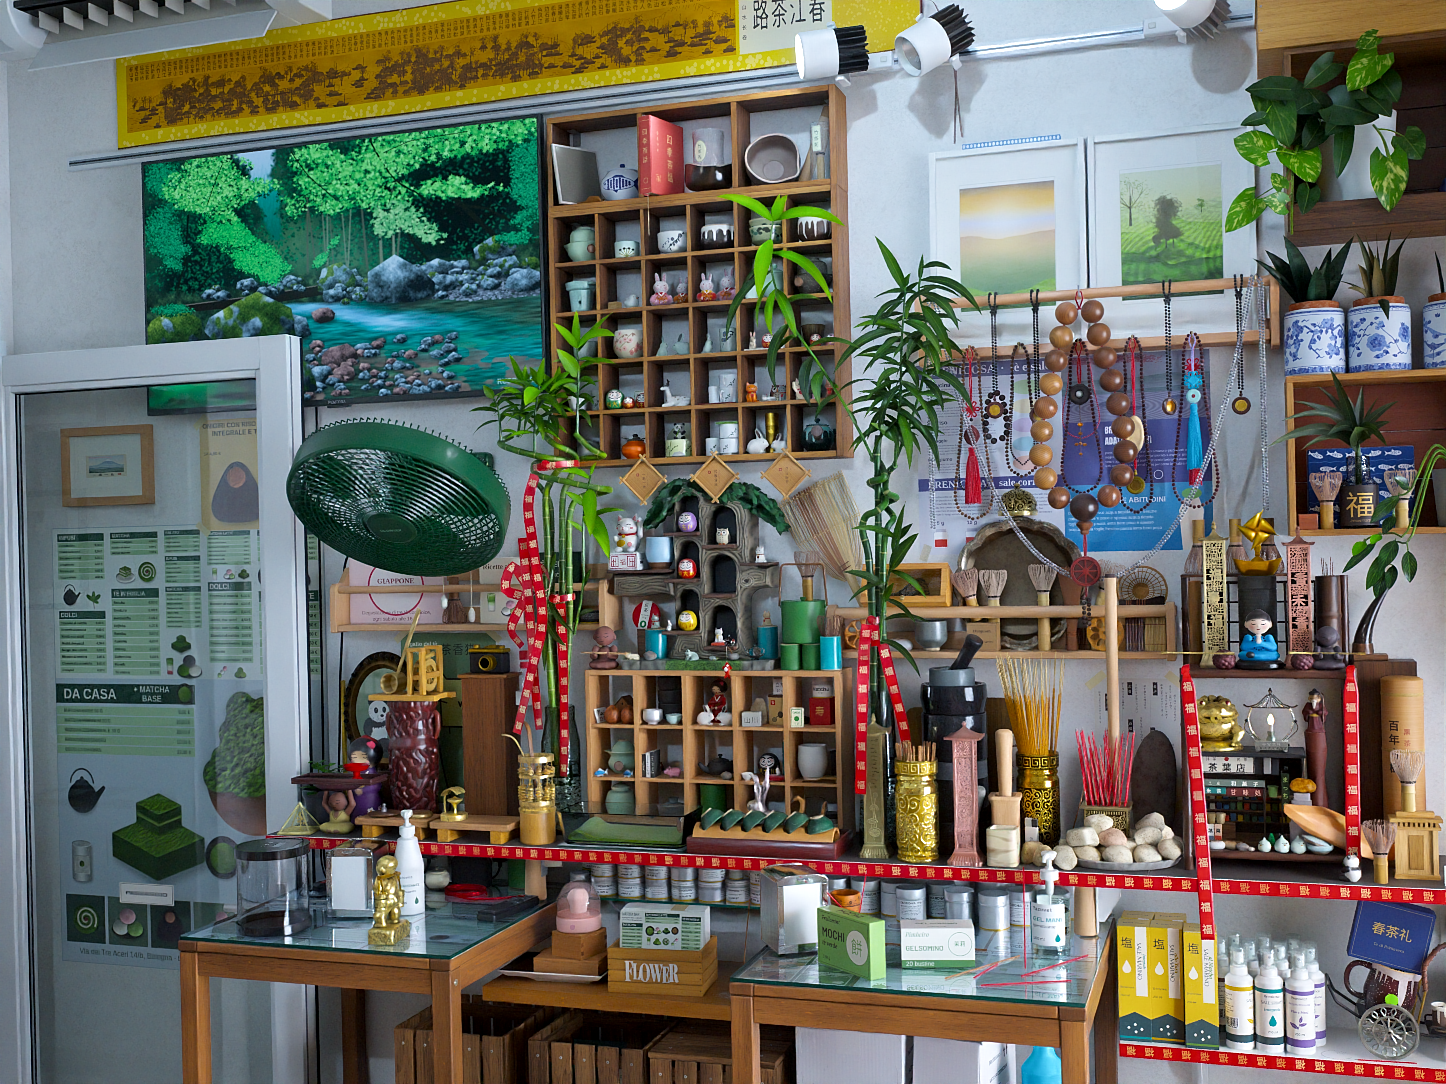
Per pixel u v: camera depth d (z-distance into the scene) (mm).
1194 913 3059
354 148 3586
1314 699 2882
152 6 3714
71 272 3928
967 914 3012
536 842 3214
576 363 3285
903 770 2952
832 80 3281
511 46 3518
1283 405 2997
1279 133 2766
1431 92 2900
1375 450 2908
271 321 3663
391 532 3147
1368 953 2818
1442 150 2895
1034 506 3098
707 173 3252
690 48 3377
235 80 3758
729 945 3373
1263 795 2855
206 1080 3091
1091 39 3089
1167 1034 2904
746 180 3304
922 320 3044
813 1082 3003
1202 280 2946
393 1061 3647
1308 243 2946
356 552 3271
